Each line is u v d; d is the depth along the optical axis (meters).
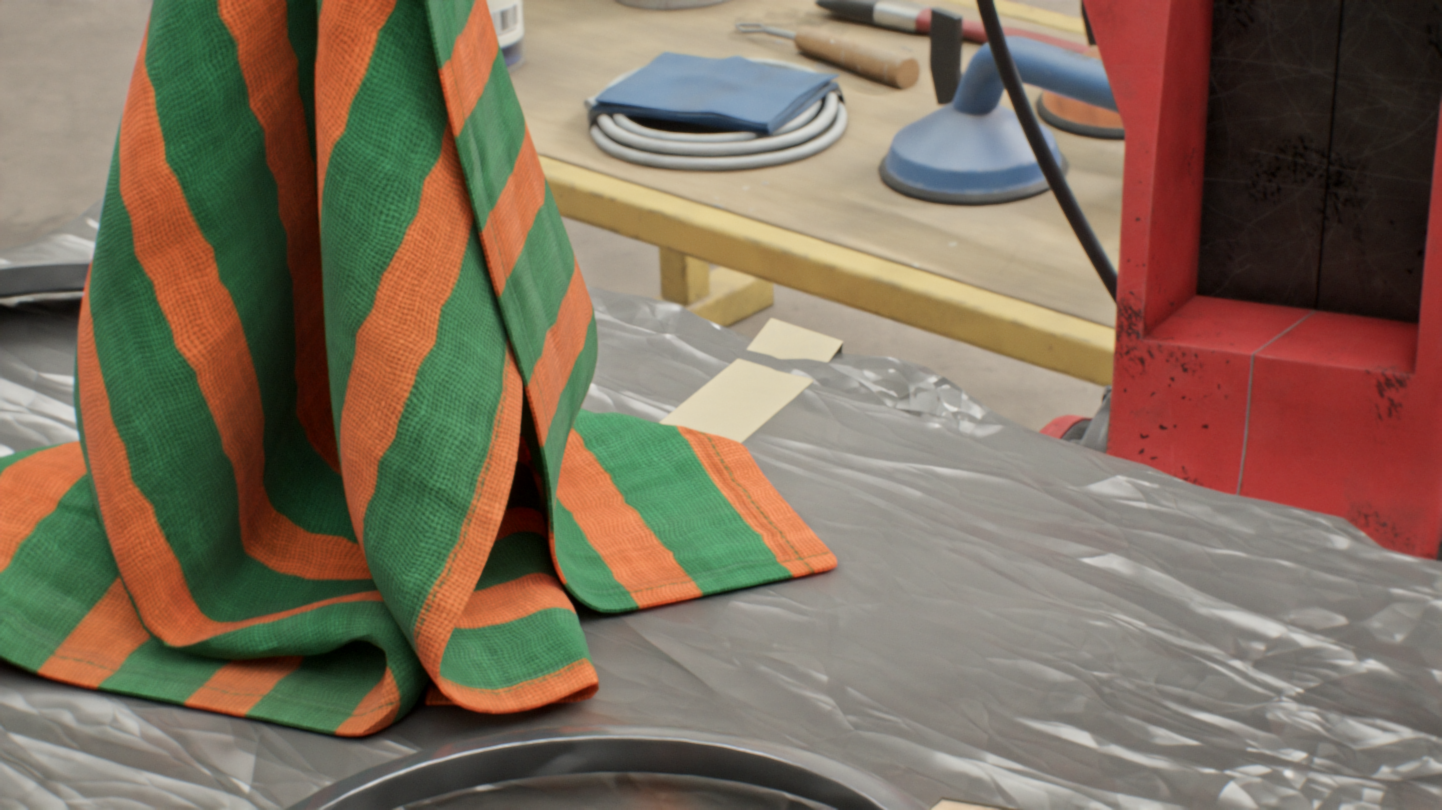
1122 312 1.167
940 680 0.819
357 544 0.873
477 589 0.841
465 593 0.792
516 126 0.828
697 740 0.773
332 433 0.891
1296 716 0.800
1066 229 2.293
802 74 2.485
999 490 0.900
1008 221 2.308
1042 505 0.892
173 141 0.805
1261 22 1.184
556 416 0.834
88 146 3.402
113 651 0.838
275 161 0.819
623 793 0.782
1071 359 2.156
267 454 0.858
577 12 2.682
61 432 0.948
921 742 0.796
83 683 0.827
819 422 0.937
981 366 2.908
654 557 0.871
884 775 0.785
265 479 0.862
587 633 0.844
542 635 0.823
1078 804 0.771
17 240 3.208
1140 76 1.152
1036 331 2.167
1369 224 1.187
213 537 0.838
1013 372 2.896
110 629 0.844
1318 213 1.193
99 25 3.697
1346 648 0.825
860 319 2.996
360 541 0.806
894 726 0.802
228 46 0.800
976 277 2.233
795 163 2.407
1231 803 0.769
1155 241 1.165
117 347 0.821
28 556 0.851
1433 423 1.137
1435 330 1.130
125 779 0.794
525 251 0.824
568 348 0.845
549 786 0.786
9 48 3.646
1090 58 2.279
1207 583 0.855
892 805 0.748
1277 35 1.183
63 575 0.851
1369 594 0.847
